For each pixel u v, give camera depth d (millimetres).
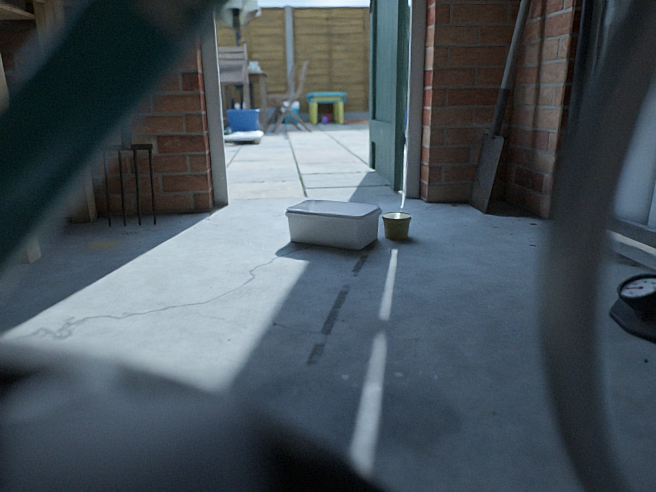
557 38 1610
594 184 213
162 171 1880
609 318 969
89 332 953
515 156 1927
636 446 620
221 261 1351
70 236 1629
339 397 732
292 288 1151
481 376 779
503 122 1951
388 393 740
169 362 839
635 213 1406
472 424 667
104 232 1670
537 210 1779
